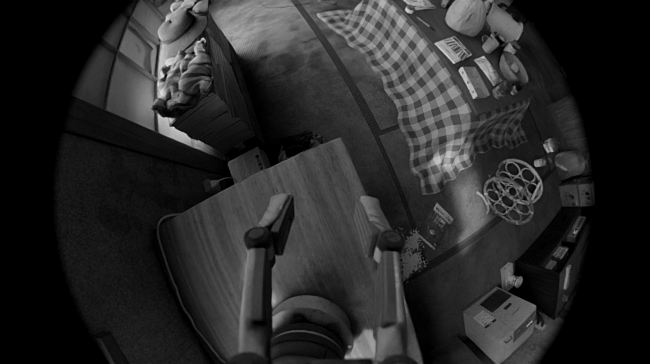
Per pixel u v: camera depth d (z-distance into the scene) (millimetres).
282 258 327
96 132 218
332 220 326
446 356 836
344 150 330
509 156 1001
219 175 850
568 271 481
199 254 335
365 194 326
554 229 831
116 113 317
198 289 332
